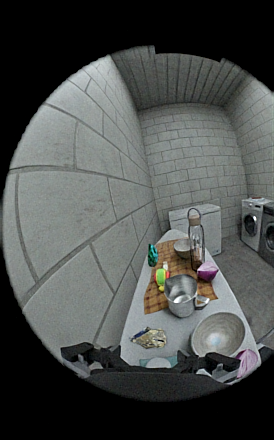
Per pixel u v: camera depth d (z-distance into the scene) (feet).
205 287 1.041
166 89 3.375
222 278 1.069
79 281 0.643
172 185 6.728
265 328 0.839
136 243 2.353
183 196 6.870
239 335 0.299
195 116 5.206
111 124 1.519
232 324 0.429
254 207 4.313
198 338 0.446
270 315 1.096
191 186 6.676
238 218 6.996
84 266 0.767
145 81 2.407
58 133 0.364
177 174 6.526
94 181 1.112
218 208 5.028
